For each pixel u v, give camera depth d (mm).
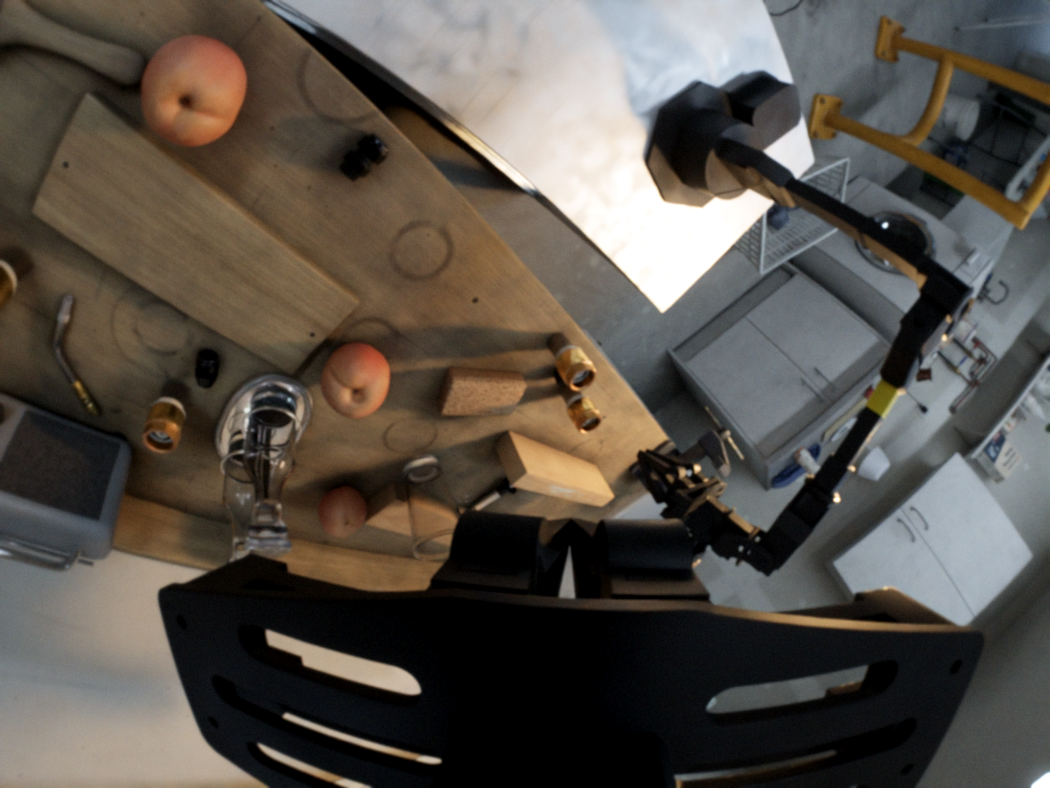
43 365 223
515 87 369
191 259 249
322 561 653
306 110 227
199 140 169
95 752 169
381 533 733
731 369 1936
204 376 327
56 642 205
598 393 667
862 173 1664
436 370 491
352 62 723
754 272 1985
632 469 941
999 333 1458
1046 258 1265
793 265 2038
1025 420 1149
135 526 378
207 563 454
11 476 175
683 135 463
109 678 240
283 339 349
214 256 259
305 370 407
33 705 140
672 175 524
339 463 541
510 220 1280
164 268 240
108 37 102
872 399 310
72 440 256
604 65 376
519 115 398
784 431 1673
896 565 1321
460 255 388
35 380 224
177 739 264
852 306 1725
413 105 879
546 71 364
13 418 196
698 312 2060
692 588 67
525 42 330
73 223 165
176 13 121
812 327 1754
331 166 270
